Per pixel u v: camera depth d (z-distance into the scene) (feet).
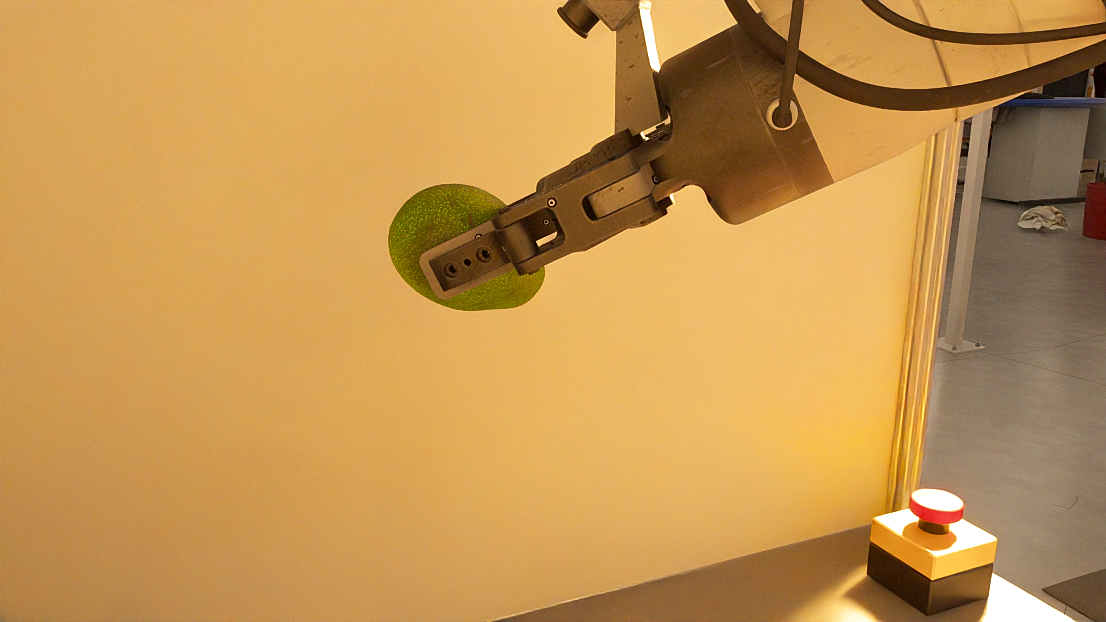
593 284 2.177
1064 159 25.504
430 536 2.160
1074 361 11.831
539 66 1.988
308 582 2.059
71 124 1.647
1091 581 6.684
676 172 1.142
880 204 2.491
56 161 1.651
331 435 1.996
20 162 1.628
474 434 2.143
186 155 1.738
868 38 1.051
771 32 1.026
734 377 2.426
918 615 2.322
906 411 2.693
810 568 2.538
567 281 2.146
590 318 2.197
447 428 2.109
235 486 1.935
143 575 1.900
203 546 1.938
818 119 1.086
